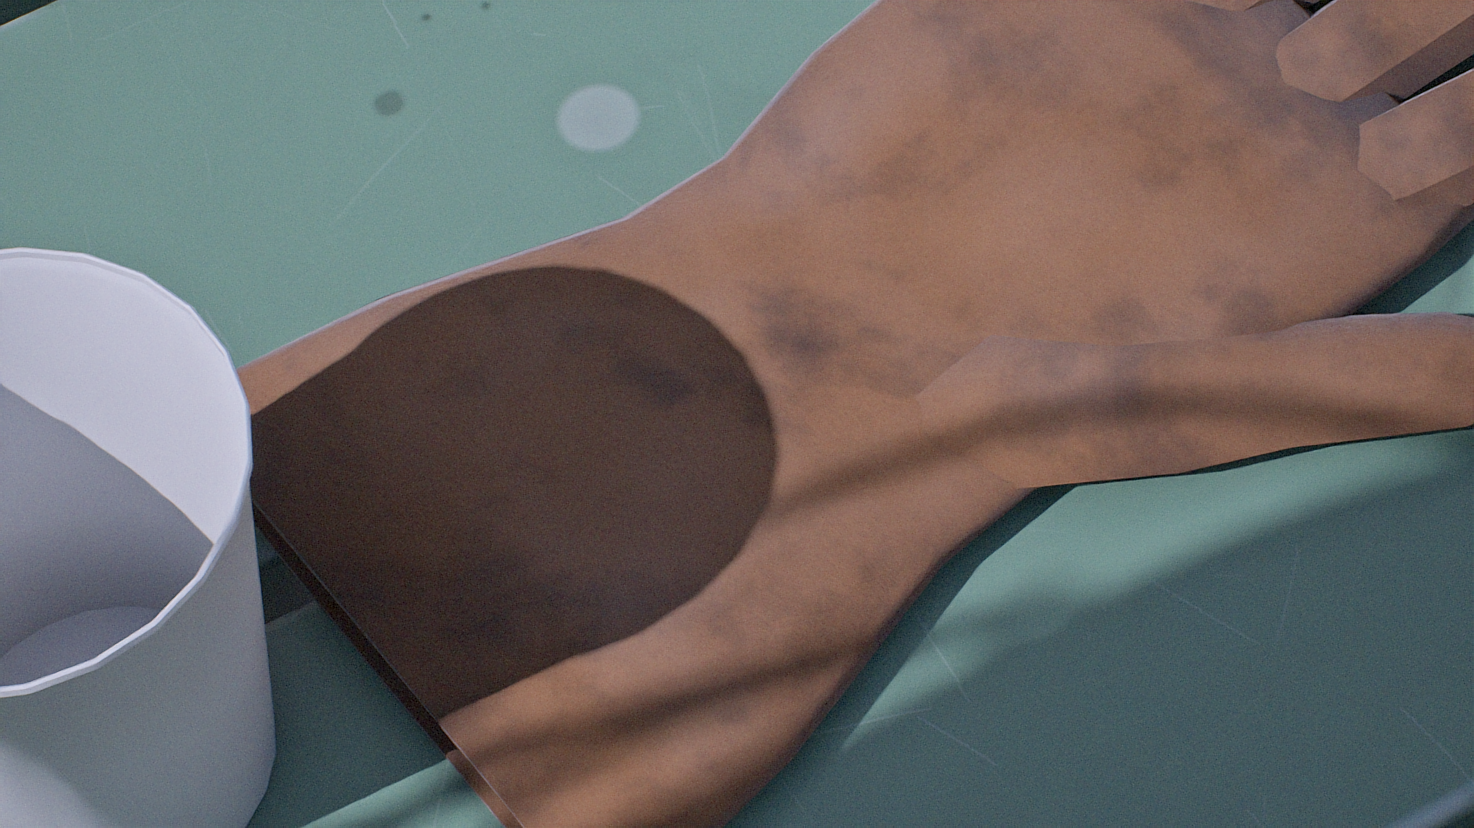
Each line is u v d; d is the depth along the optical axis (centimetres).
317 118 79.3
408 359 74.1
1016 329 73.7
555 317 74.4
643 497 72.3
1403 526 73.0
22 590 72.4
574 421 73.2
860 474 72.7
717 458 72.8
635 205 77.7
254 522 73.9
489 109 79.1
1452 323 73.7
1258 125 75.2
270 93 79.7
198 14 80.8
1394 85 76.3
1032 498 73.8
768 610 71.3
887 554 72.1
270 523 73.8
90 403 69.0
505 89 79.3
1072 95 75.5
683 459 72.7
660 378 73.7
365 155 78.7
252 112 79.4
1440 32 76.5
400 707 72.4
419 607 71.3
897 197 75.1
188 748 67.0
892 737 71.5
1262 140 75.1
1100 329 73.5
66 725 64.0
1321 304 73.9
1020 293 74.0
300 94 79.6
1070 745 71.2
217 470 68.2
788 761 70.5
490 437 73.0
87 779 65.9
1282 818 70.2
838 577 71.7
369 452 72.9
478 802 71.4
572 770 69.9
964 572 73.1
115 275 66.2
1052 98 75.6
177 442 68.8
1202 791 70.5
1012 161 75.1
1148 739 71.1
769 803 71.0
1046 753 71.1
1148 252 74.1
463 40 80.0
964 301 74.0
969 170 75.2
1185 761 70.9
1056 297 73.9
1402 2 76.5
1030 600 72.7
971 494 72.7
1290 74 75.9
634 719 70.3
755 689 70.7
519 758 70.0
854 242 74.8
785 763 70.5
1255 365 73.1
